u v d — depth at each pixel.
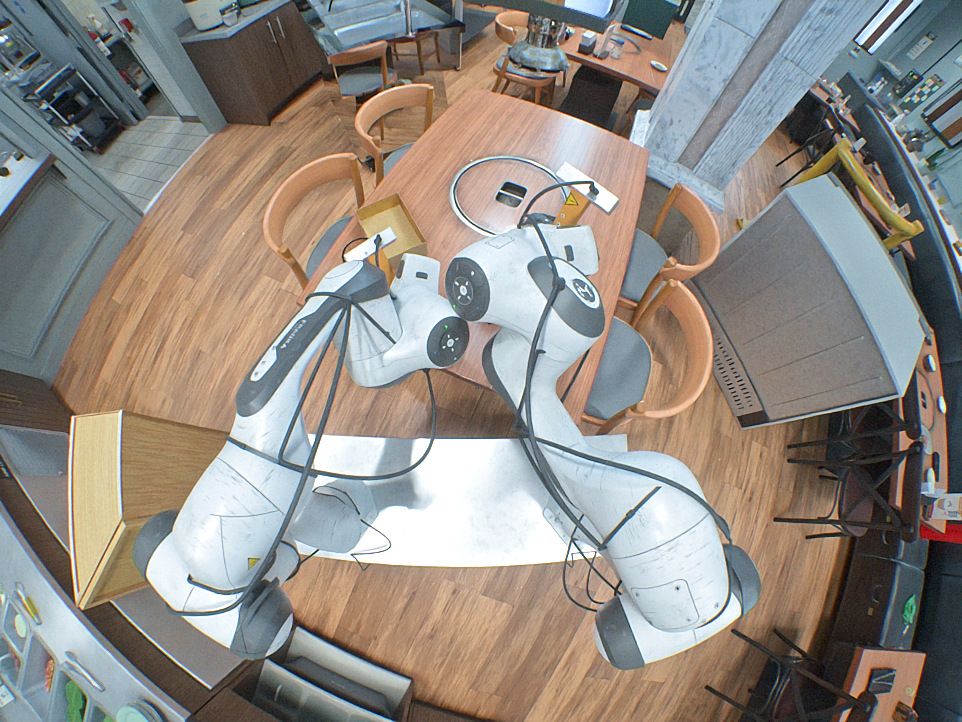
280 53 1.659
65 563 0.553
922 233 1.574
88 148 1.867
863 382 0.821
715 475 1.570
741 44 0.615
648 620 0.247
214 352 1.559
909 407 0.840
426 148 1.061
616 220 1.027
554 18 0.370
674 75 0.999
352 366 0.445
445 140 1.078
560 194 1.038
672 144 1.134
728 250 1.261
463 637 1.302
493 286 0.333
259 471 0.273
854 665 0.652
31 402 1.020
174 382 1.493
